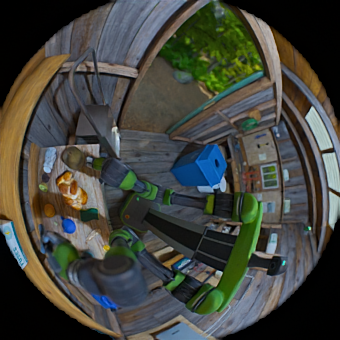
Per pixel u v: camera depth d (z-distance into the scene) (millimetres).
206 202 447
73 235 340
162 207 1689
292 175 1160
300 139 704
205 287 198
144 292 76
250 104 1011
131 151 1548
